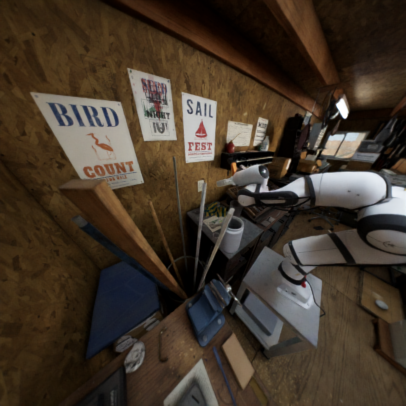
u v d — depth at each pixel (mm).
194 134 824
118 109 532
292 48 774
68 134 469
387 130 1297
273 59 893
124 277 727
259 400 282
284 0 413
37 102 391
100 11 388
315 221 2302
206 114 812
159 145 716
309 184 331
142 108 584
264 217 1052
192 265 1108
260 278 685
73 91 430
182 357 348
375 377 724
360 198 256
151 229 946
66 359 384
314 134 2033
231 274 978
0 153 387
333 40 692
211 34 592
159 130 678
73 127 469
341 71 997
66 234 603
